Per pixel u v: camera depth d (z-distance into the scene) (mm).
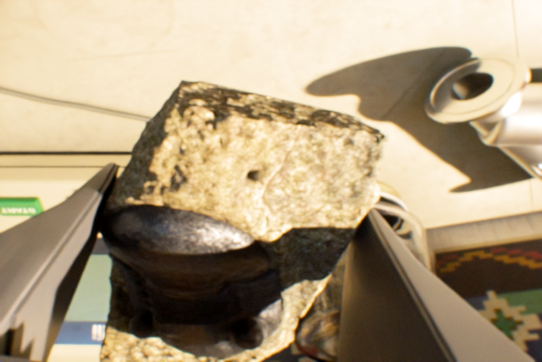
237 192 130
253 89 319
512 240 404
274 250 144
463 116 273
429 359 109
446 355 104
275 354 403
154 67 307
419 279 127
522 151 302
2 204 344
